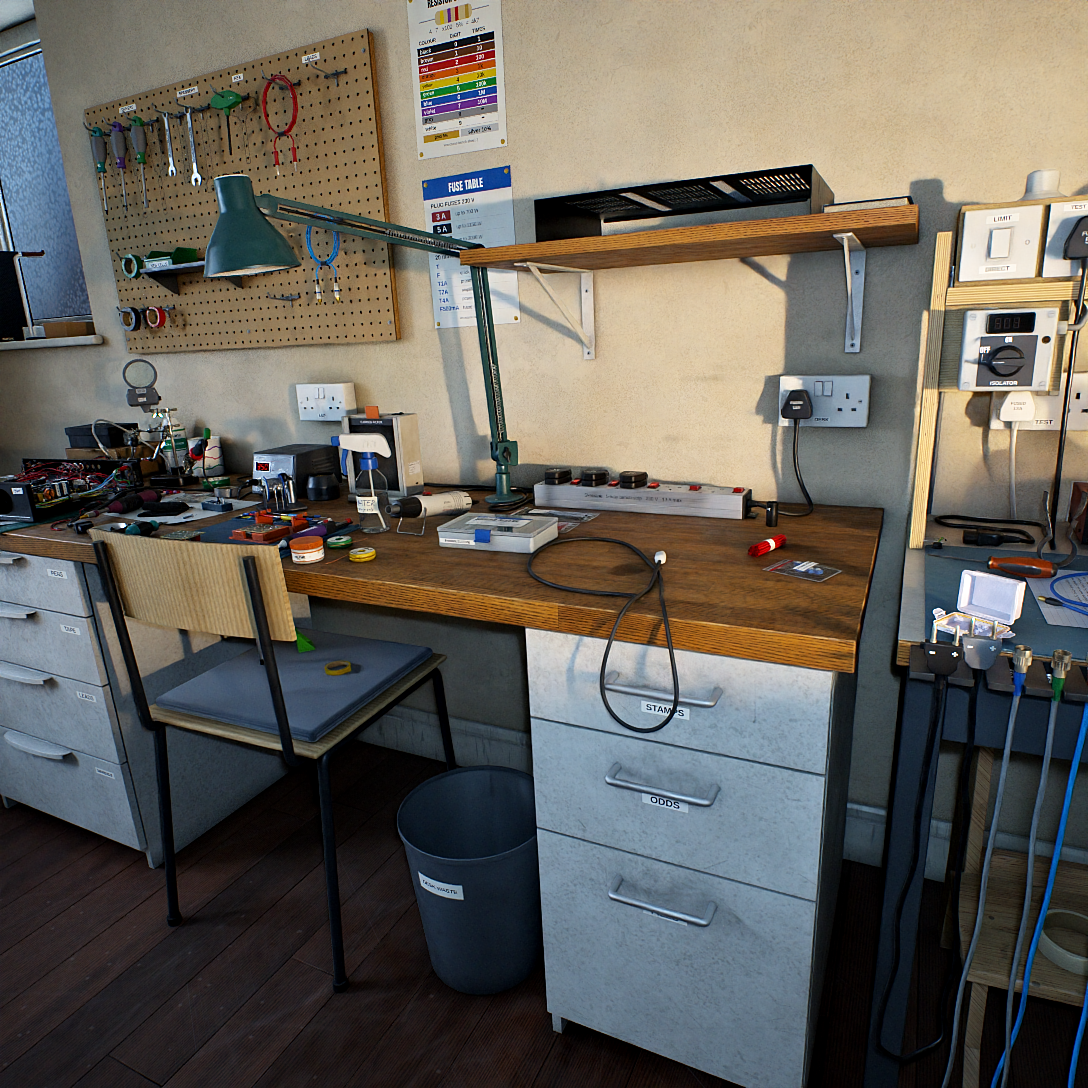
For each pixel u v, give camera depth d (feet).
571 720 3.210
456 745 6.285
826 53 3.877
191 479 6.153
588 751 3.214
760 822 2.941
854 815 4.897
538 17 4.461
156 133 5.902
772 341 4.381
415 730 6.448
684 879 3.175
